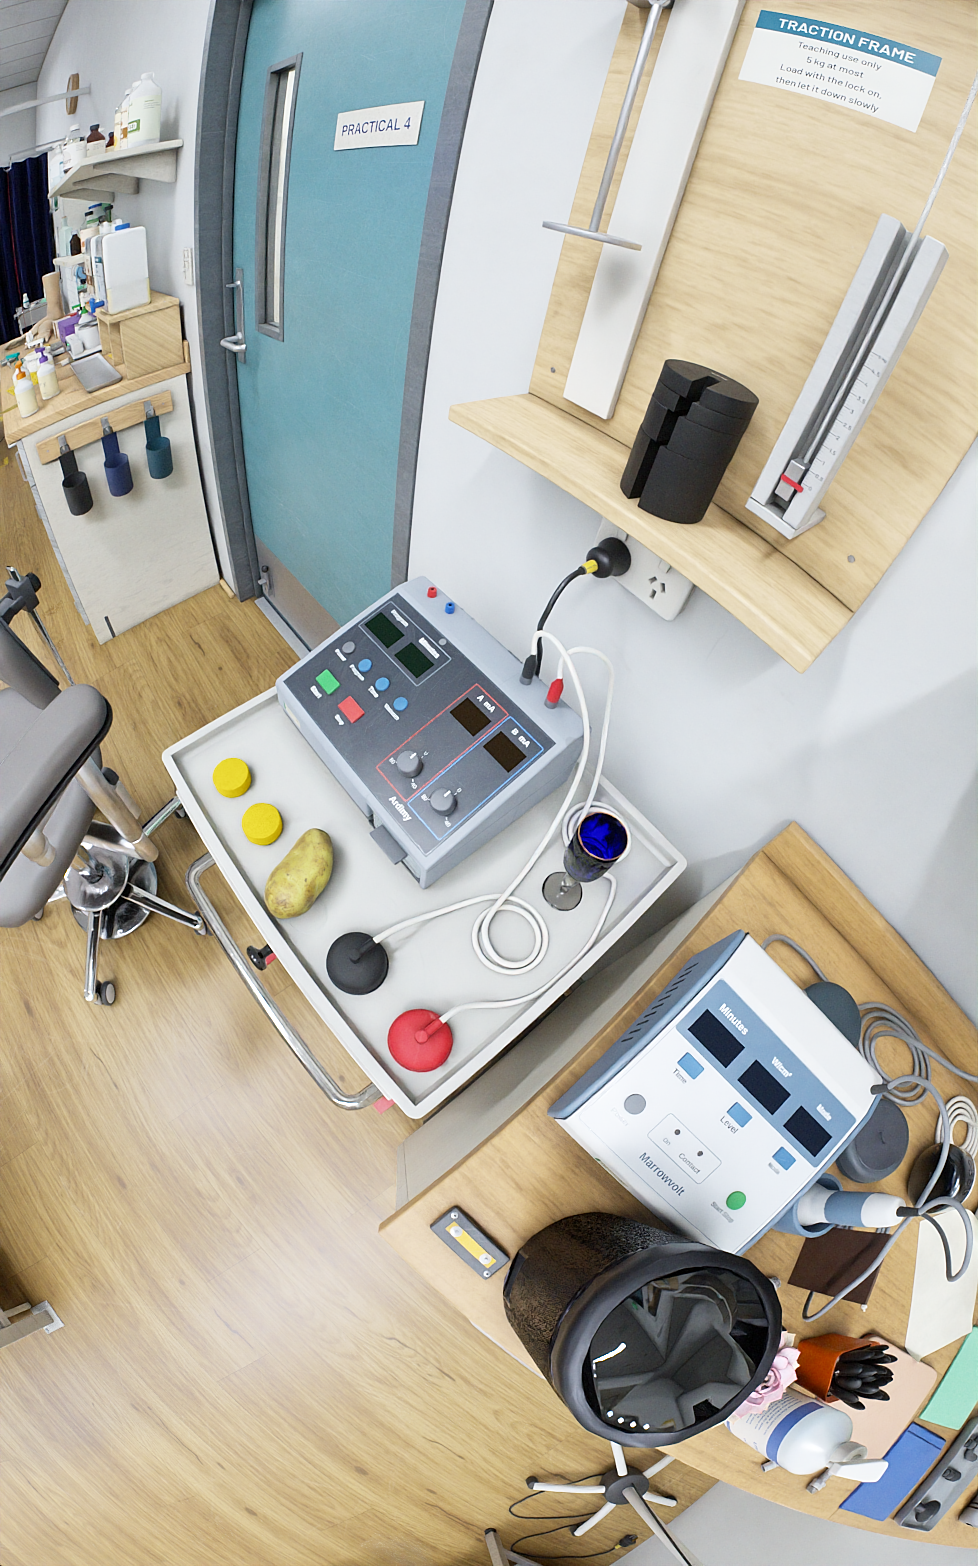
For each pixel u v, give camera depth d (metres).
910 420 0.287
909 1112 0.474
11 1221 0.725
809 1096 0.384
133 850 0.888
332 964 0.515
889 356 0.224
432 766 0.586
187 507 1.593
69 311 2.507
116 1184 0.892
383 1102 1.108
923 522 0.337
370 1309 0.874
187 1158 0.983
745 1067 0.400
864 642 0.436
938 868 0.471
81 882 1.119
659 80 0.197
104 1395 0.524
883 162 0.160
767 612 0.382
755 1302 0.224
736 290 0.318
